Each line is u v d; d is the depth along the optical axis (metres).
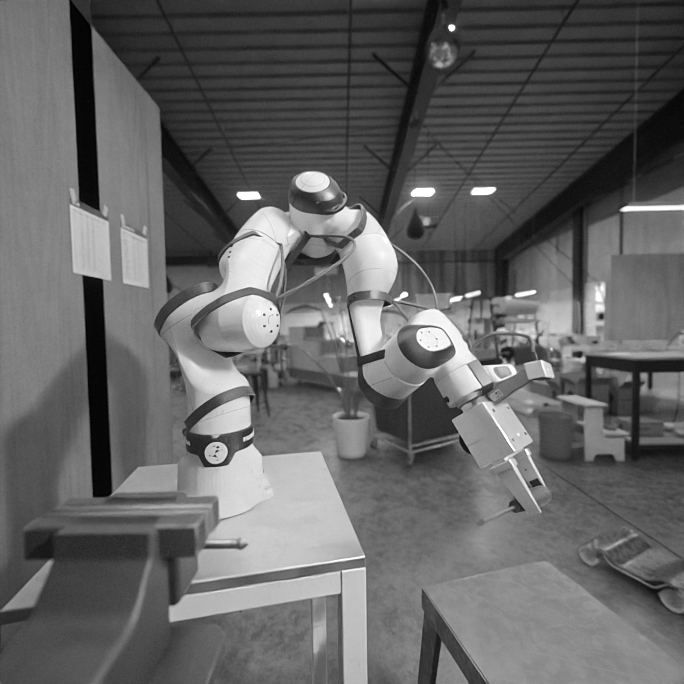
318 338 7.476
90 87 1.433
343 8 5.855
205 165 10.086
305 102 7.777
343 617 0.487
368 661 1.254
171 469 0.812
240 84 7.275
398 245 16.445
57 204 1.254
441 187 11.394
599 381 4.565
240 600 0.460
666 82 7.424
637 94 7.727
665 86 7.527
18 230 1.101
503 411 0.599
